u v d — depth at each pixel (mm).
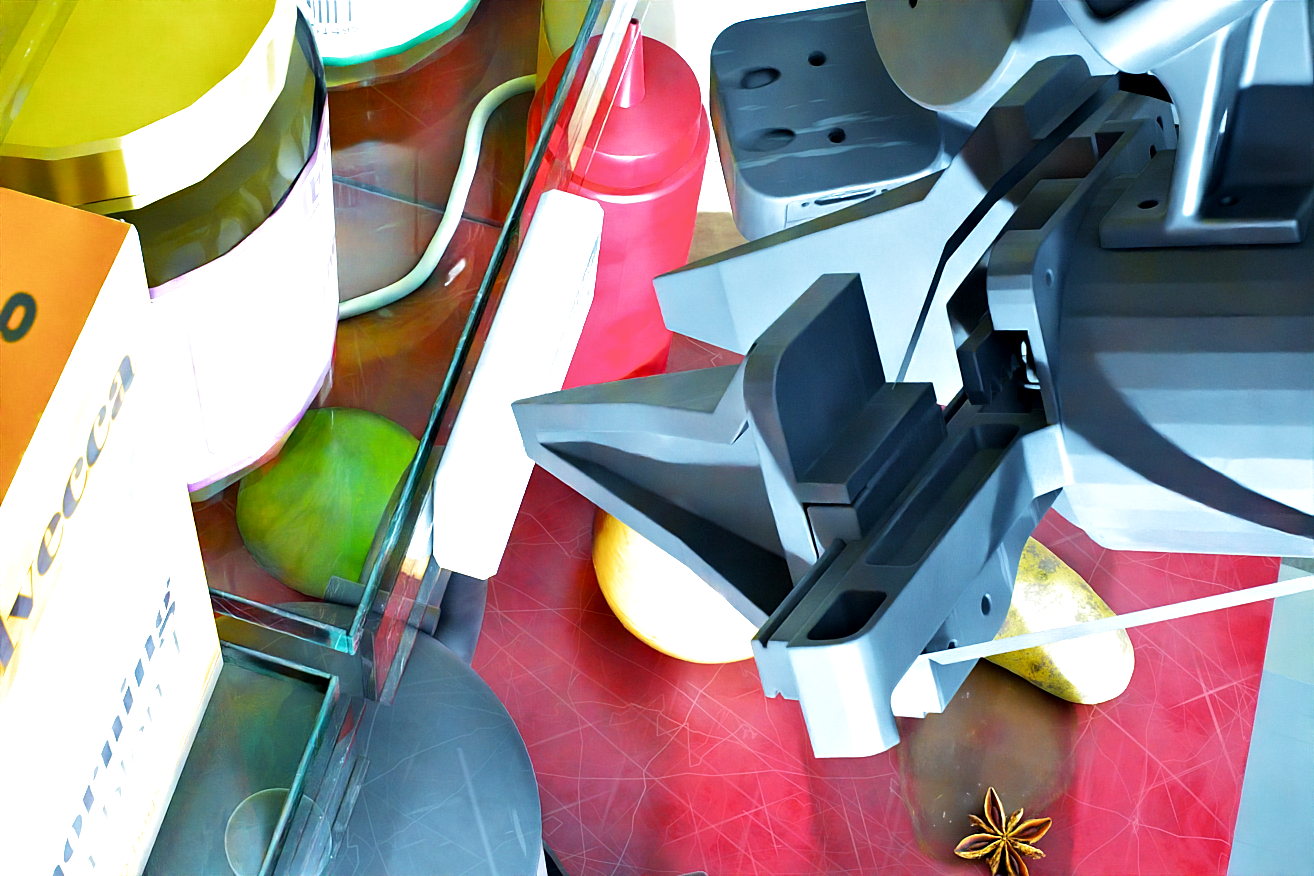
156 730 335
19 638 255
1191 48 296
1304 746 1404
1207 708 777
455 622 678
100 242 255
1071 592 755
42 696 271
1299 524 310
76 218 256
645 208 666
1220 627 792
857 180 492
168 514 307
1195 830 755
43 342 248
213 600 378
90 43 298
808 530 310
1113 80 342
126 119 293
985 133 371
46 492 251
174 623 328
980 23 441
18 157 290
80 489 263
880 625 285
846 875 737
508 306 407
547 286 409
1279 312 300
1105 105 373
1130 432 314
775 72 505
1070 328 317
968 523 305
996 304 315
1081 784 760
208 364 341
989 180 375
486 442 393
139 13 301
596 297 707
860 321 321
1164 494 317
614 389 360
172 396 343
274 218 324
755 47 505
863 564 299
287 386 366
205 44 300
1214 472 310
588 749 750
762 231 505
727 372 342
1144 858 749
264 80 306
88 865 315
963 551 304
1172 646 787
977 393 324
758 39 506
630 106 657
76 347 249
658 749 753
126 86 295
